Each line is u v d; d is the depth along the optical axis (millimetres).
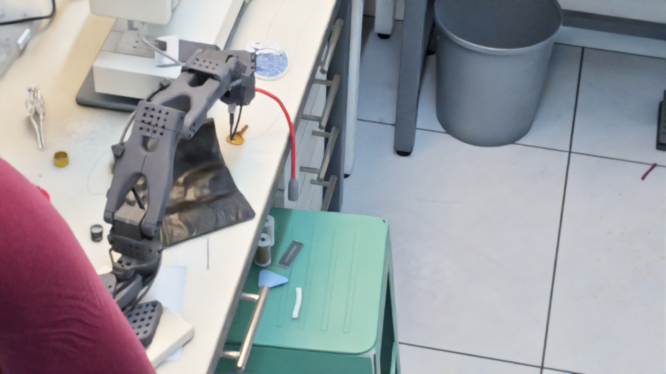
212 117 1868
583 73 3258
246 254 1766
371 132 3090
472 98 2972
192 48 1790
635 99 3197
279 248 2191
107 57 1896
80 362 1071
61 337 1057
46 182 1845
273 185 1864
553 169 3023
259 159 1888
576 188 2983
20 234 1017
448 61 2952
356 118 2902
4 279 1020
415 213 2915
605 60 3294
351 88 2810
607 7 3244
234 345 2060
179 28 1946
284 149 1908
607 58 3300
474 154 3049
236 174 1866
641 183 3000
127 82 1892
